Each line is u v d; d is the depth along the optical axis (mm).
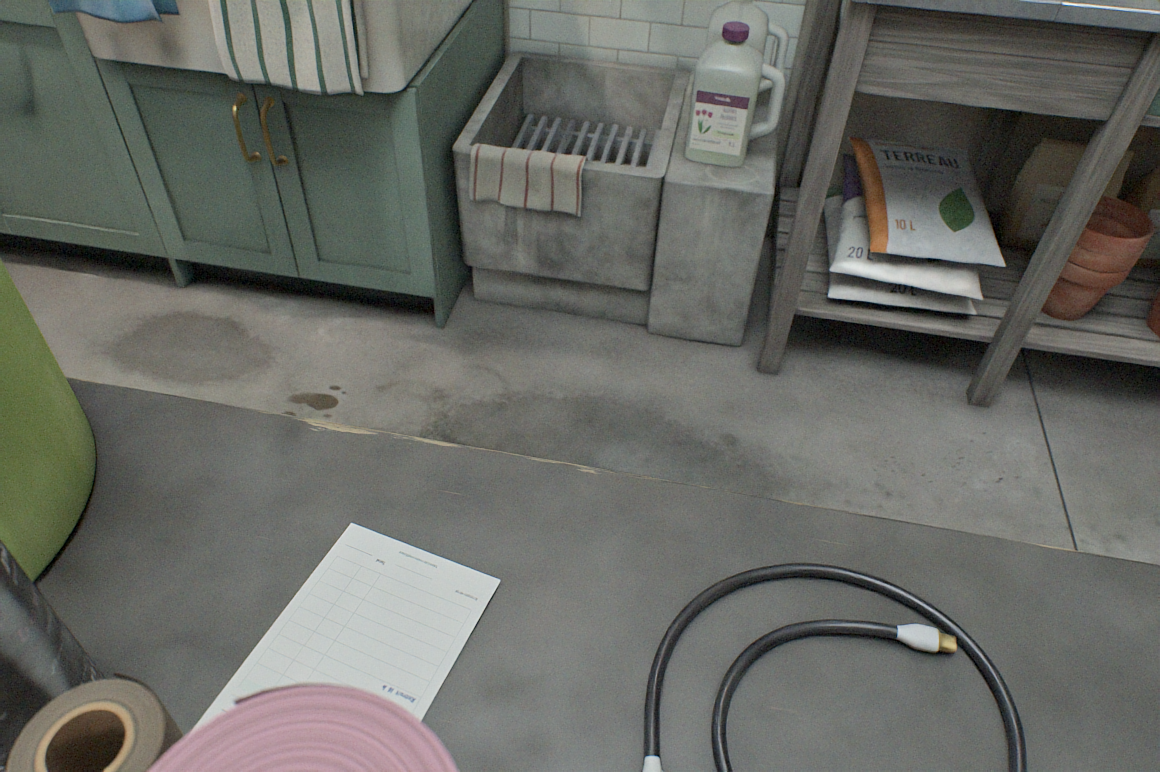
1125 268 1705
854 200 1903
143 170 1845
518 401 1849
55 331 1968
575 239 1880
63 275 2118
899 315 1832
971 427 1834
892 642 485
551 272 1958
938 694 464
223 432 585
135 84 1708
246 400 1827
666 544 529
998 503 1685
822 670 472
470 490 555
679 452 1757
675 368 1940
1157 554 1608
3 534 466
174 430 585
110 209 1953
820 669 472
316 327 2005
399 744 247
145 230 1965
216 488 550
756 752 438
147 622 480
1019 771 427
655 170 1753
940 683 468
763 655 477
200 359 1914
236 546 519
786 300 1787
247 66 1497
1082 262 1709
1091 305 1802
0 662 348
